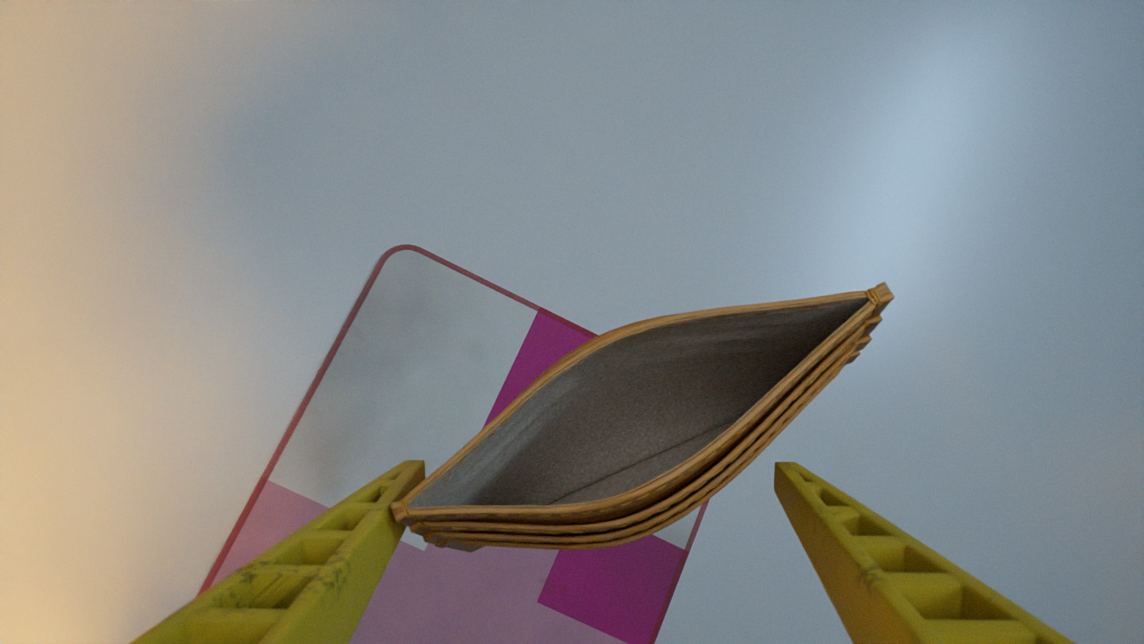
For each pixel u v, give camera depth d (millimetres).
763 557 482
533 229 494
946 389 529
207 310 447
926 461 516
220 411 438
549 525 135
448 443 456
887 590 98
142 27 470
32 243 436
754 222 525
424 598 438
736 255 518
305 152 475
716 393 188
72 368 427
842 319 146
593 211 504
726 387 186
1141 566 532
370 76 492
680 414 192
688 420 194
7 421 417
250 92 475
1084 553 526
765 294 516
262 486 432
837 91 557
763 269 520
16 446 415
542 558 454
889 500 506
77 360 429
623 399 180
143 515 421
